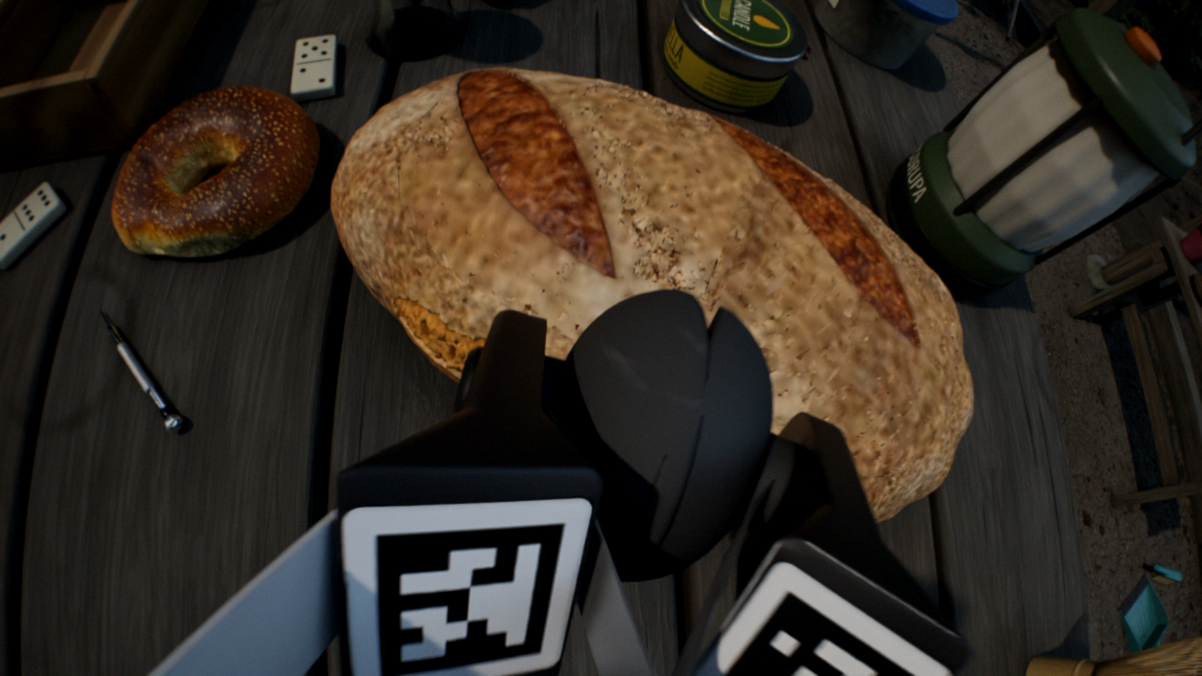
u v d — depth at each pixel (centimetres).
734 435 5.6
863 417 16.7
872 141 33.2
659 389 5.4
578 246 14.7
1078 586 29.4
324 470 20.5
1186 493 117.8
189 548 16.8
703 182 15.9
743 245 15.7
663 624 21.6
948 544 26.8
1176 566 150.8
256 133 18.4
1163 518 153.3
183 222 17.3
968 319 31.4
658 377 5.4
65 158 17.6
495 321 5.9
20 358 15.6
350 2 24.5
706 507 5.6
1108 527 140.2
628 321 6.0
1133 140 16.8
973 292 29.8
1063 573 29.1
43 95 13.9
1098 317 165.8
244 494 18.0
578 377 6.0
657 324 5.8
